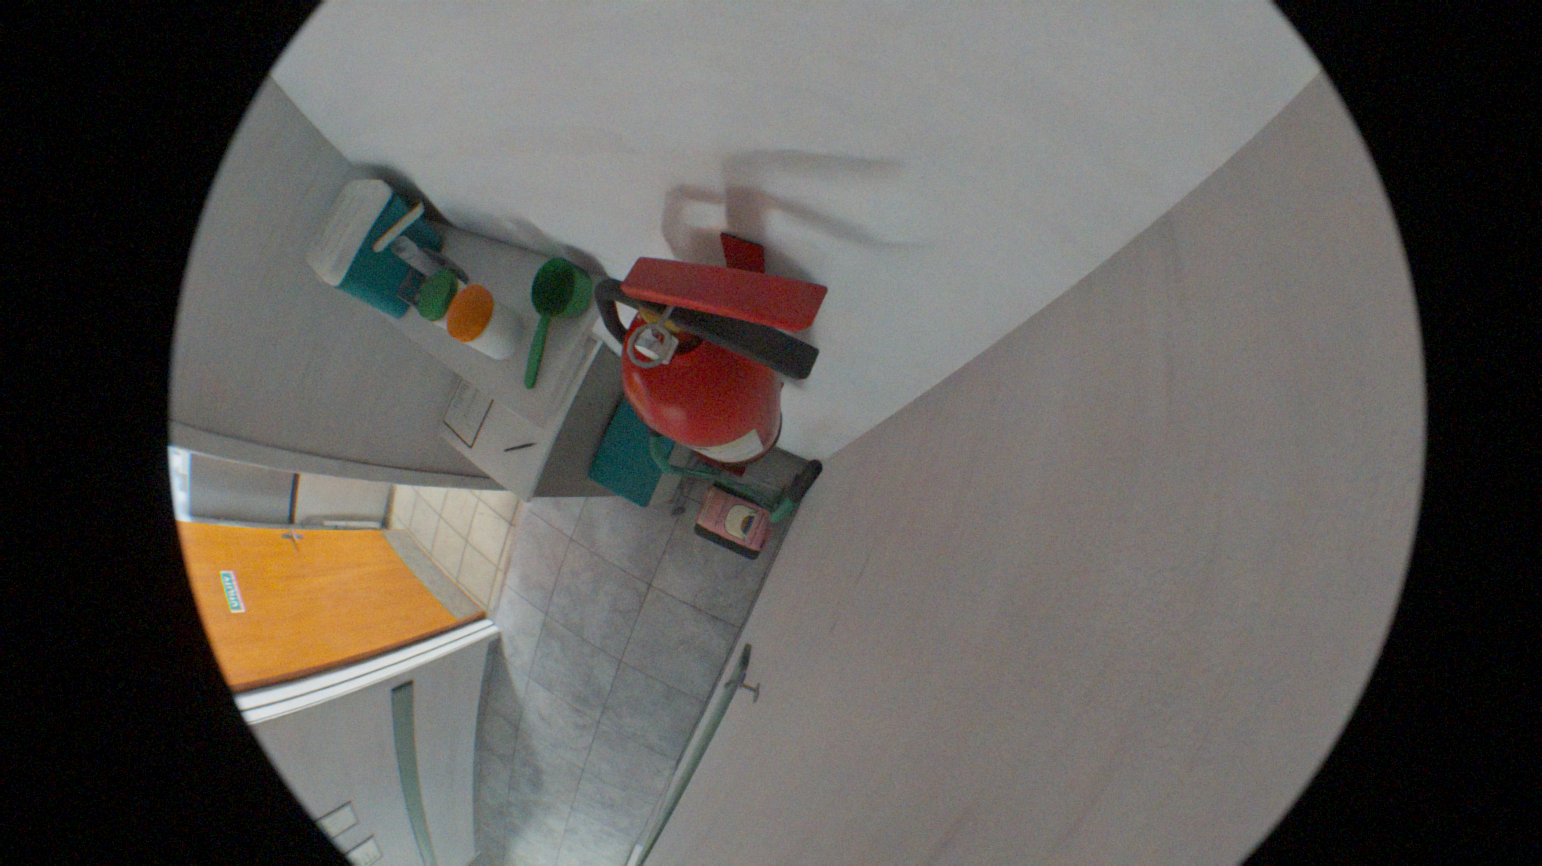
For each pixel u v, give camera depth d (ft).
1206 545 0.194
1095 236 0.469
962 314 0.885
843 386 1.832
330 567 2.614
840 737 0.702
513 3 0.288
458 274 1.644
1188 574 0.202
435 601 4.350
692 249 1.133
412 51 0.320
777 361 0.716
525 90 0.549
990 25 0.254
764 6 0.328
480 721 4.514
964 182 0.524
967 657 0.482
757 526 5.693
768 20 0.351
